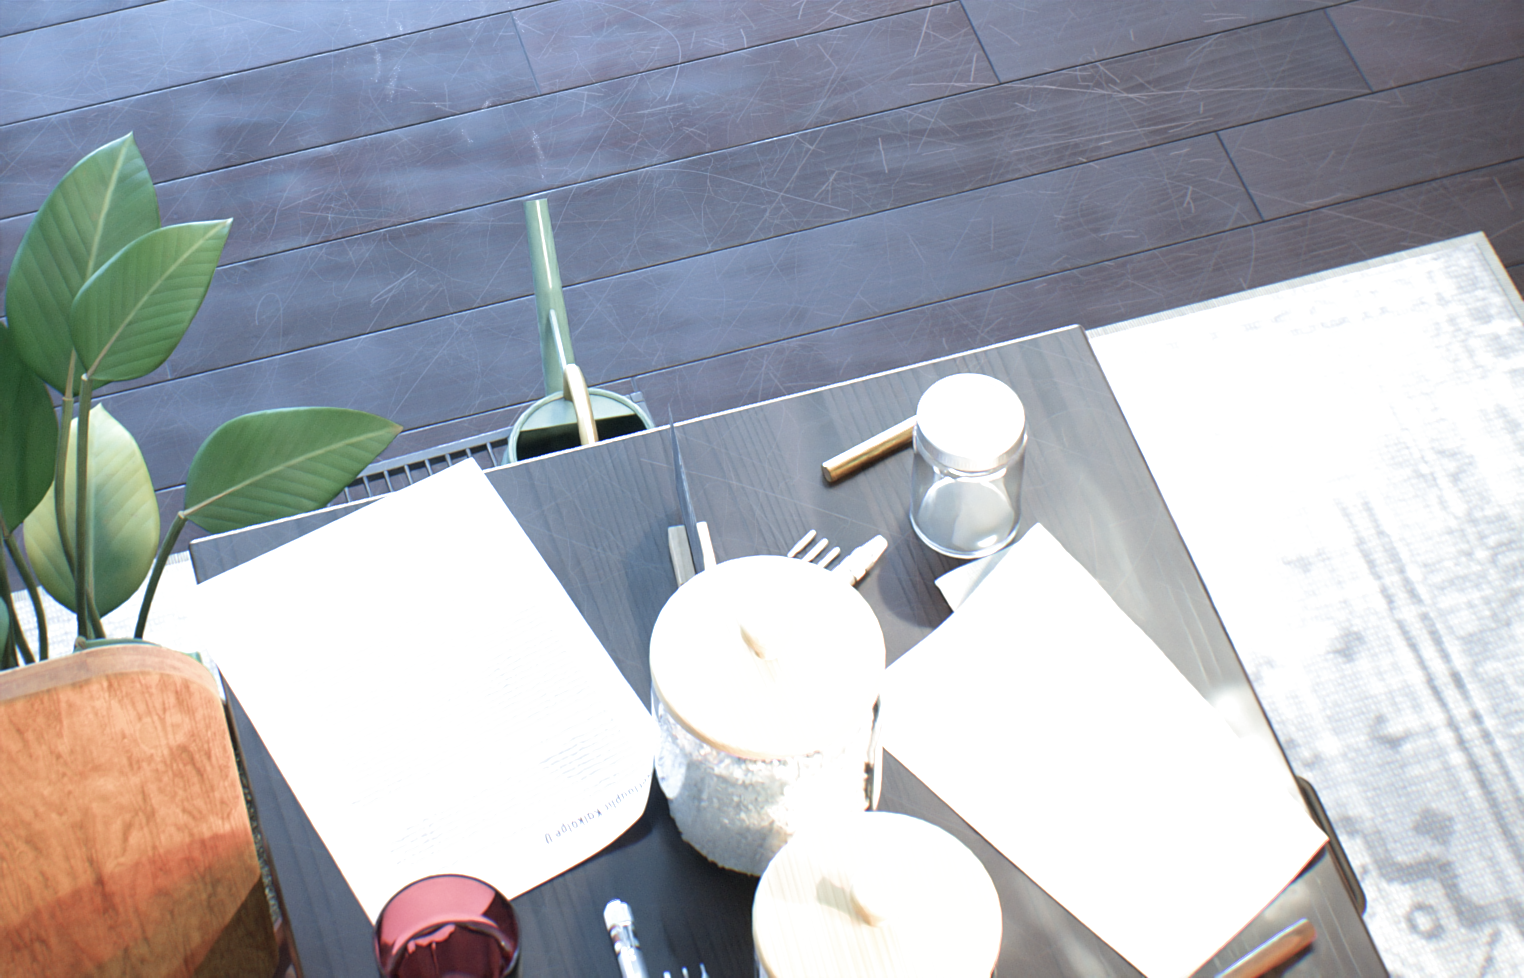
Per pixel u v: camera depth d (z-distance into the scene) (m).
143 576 2.890
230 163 3.727
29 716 1.974
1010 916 2.098
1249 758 2.151
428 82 3.792
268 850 2.151
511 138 3.733
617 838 2.146
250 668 2.239
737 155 3.704
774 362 3.519
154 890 2.134
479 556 2.290
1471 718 3.201
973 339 3.528
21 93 3.807
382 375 3.529
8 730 1.978
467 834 2.152
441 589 2.273
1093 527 2.285
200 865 2.128
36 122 3.777
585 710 2.207
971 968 1.907
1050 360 2.378
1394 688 3.227
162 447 3.480
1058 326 3.534
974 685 2.205
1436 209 3.613
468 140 3.734
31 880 2.090
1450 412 3.434
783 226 3.637
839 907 1.935
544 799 2.166
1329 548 3.334
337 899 2.126
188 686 1.995
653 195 3.672
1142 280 3.568
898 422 2.349
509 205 3.671
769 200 3.661
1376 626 3.273
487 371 3.527
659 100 3.761
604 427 2.729
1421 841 3.118
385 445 2.617
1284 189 3.640
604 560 2.285
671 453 2.340
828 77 3.772
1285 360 3.486
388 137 3.742
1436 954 3.042
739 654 2.049
